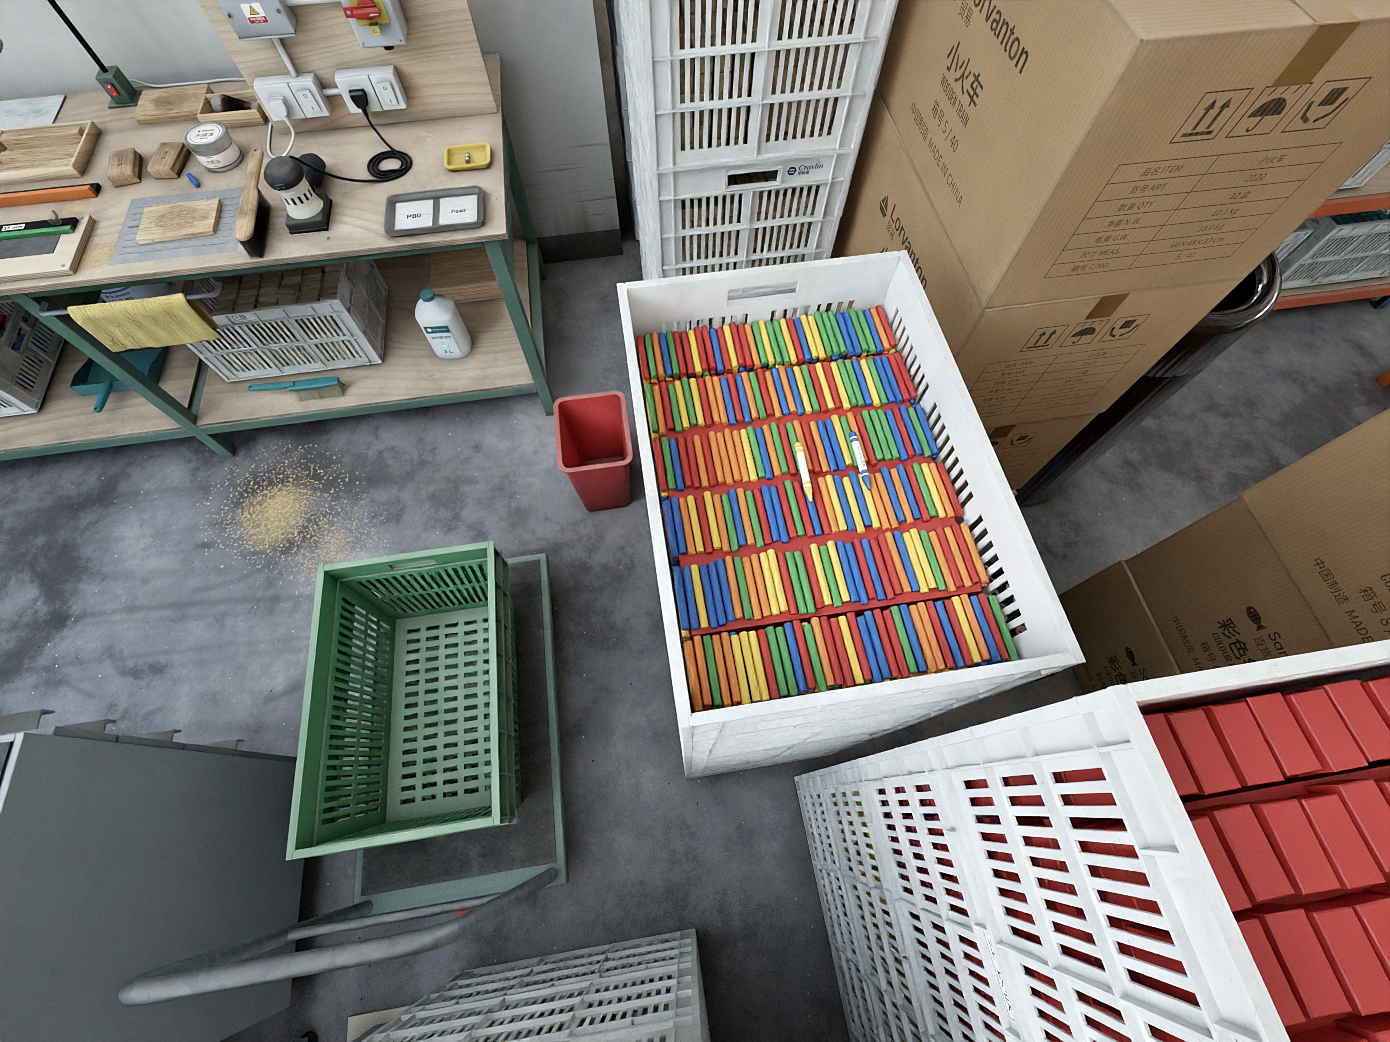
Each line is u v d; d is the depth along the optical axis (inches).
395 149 64.03
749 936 60.46
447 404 88.34
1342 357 91.50
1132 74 25.57
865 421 33.02
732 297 59.77
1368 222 80.88
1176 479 82.58
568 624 74.21
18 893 33.88
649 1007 39.44
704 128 44.72
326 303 71.59
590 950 59.53
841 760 67.45
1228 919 14.22
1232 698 29.57
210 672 71.85
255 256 57.32
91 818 38.65
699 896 61.95
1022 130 31.82
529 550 78.42
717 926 60.83
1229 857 17.64
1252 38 24.95
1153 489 81.93
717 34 39.36
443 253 86.67
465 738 59.07
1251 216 33.89
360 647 57.30
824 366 34.61
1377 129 29.91
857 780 42.47
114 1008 38.36
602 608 75.06
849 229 56.46
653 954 52.75
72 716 69.74
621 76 79.67
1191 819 17.92
